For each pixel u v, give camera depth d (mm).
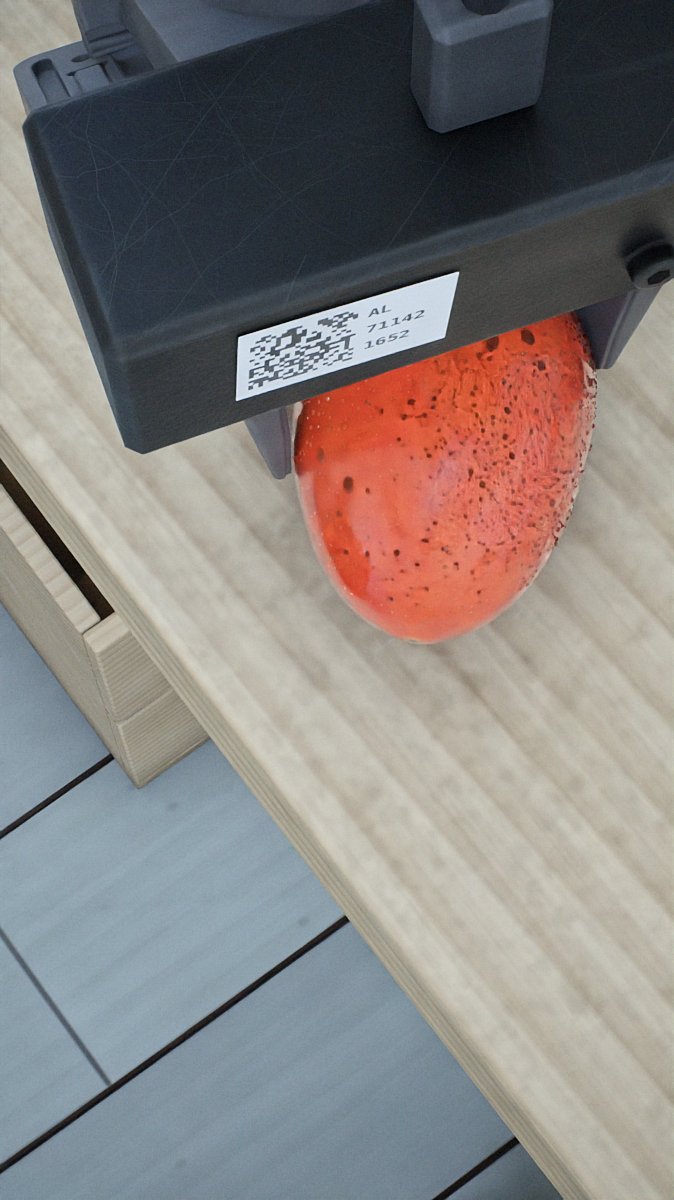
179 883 1209
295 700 407
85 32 342
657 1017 389
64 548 1189
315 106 219
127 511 419
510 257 221
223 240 214
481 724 406
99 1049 1179
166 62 302
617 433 425
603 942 393
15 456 435
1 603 1257
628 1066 386
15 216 440
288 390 231
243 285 212
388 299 219
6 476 1183
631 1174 380
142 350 211
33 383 428
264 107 219
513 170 216
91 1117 1167
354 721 406
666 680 409
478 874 397
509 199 215
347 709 407
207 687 409
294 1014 1186
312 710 407
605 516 420
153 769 1210
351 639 411
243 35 291
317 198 215
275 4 293
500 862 398
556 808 401
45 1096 1170
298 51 221
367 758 404
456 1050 409
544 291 231
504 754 404
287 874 1211
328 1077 1175
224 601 414
